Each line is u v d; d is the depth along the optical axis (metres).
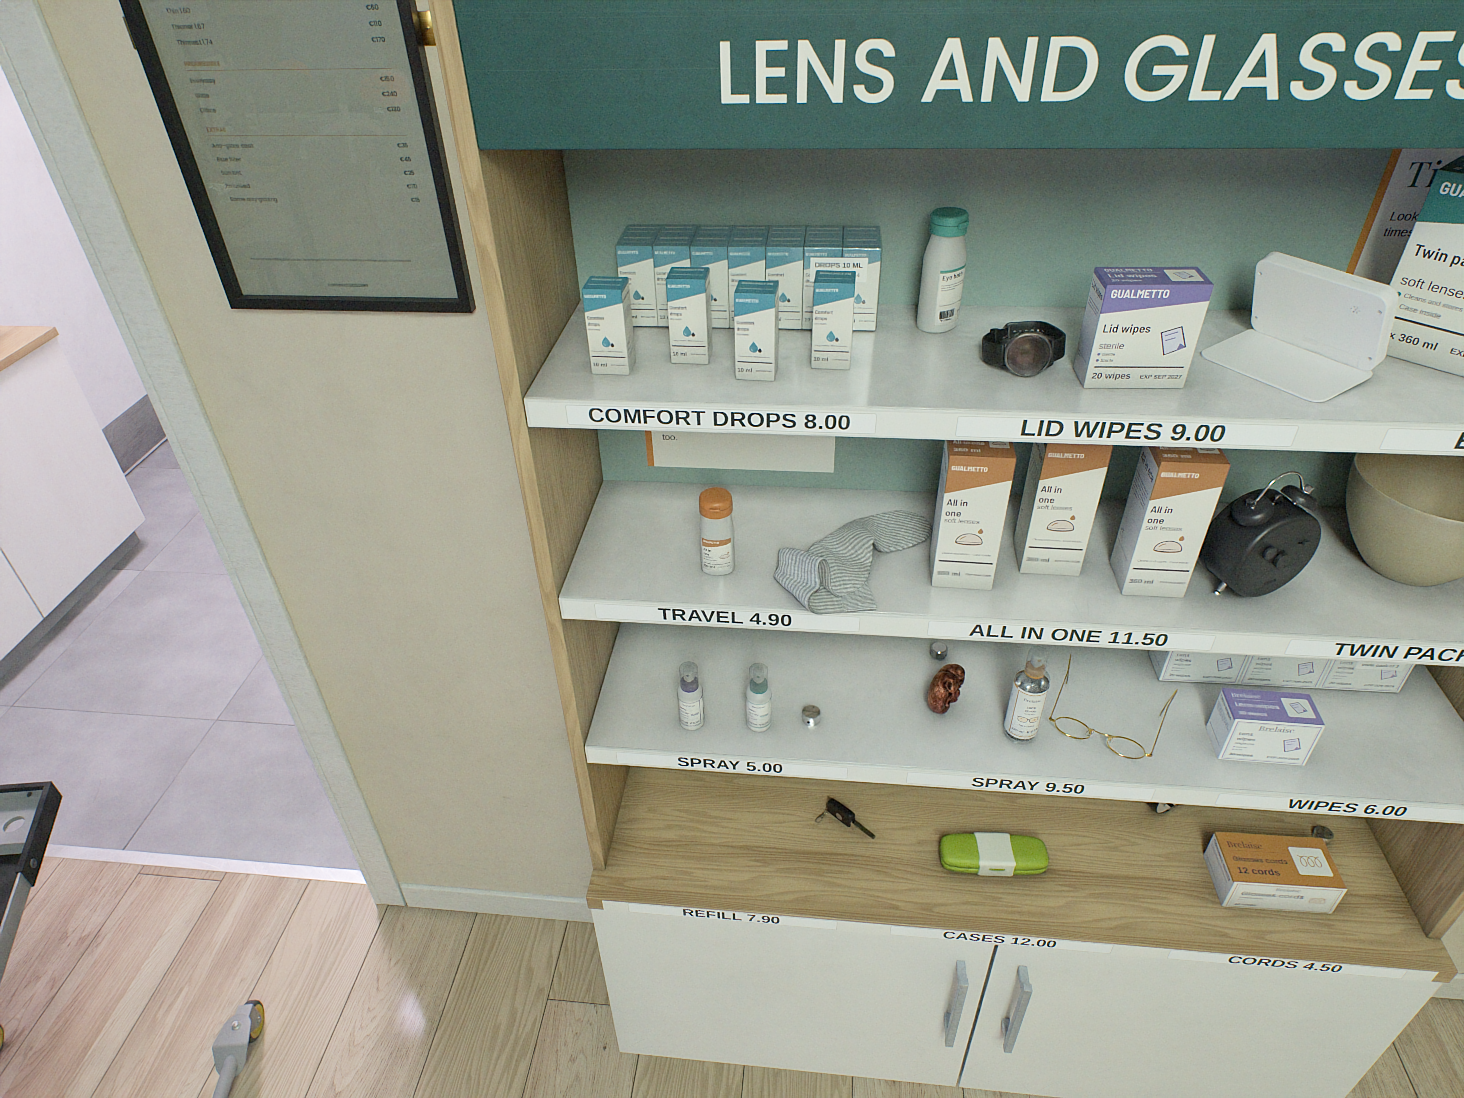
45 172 3.088
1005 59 0.706
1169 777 1.180
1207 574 1.090
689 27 0.716
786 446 1.225
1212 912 1.334
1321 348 0.937
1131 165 0.974
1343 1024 1.371
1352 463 1.061
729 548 1.094
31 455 2.652
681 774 1.559
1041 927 1.324
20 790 1.386
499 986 1.898
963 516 1.022
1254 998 1.356
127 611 2.880
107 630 2.811
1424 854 1.307
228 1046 1.732
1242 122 0.714
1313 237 0.997
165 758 2.405
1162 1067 1.505
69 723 2.512
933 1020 1.496
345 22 0.988
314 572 1.483
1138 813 1.471
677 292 0.938
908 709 1.285
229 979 1.927
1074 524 1.052
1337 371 0.917
